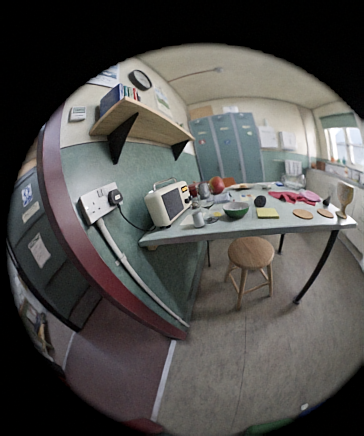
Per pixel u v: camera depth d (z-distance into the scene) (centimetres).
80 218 19.2
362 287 31.7
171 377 40.3
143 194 47.1
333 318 38.0
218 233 35.3
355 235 57.2
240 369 41.2
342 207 23.4
